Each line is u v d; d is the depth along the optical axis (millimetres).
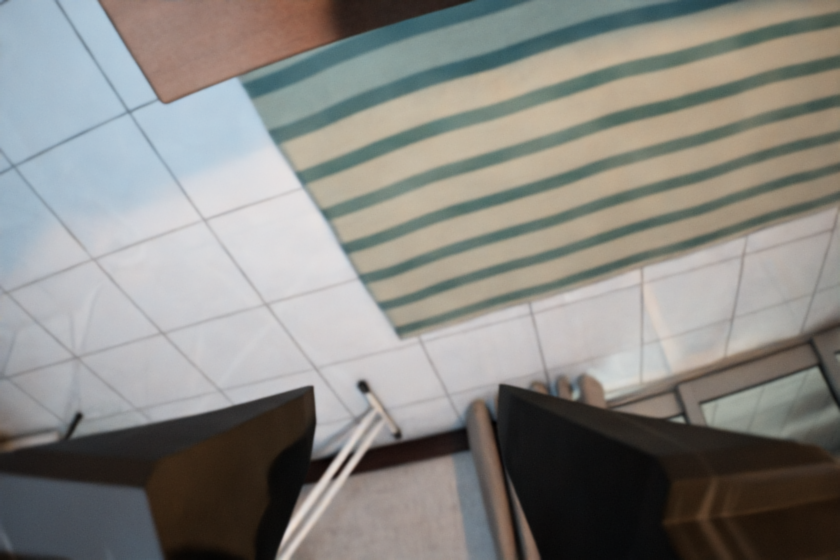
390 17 262
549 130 1205
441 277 1498
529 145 1229
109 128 1087
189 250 1350
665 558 66
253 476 103
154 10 243
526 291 1565
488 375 1852
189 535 79
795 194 1395
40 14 889
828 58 1096
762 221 1457
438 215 1348
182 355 1634
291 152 1180
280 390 1803
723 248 1532
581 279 1553
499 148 1228
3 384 1666
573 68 1100
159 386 1735
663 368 1949
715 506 68
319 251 1398
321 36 265
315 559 1930
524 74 1103
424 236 1391
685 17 1025
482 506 1901
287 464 121
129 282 1403
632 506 78
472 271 1494
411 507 1964
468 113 1159
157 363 1651
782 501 69
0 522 68
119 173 1169
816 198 1410
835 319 1880
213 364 1677
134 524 68
